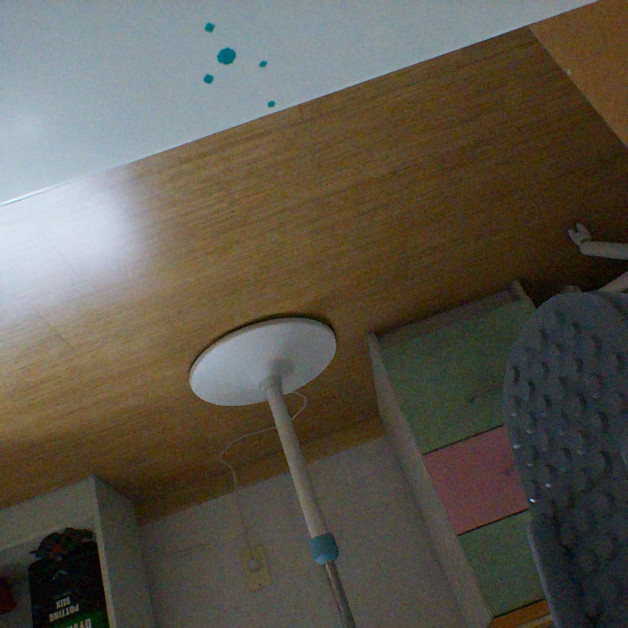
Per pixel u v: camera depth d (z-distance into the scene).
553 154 1.360
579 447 0.084
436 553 1.988
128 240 1.178
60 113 0.263
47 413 1.561
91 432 1.701
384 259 1.478
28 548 1.885
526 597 1.356
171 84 0.268
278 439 2.119
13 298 1.206
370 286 1.551
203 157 1.077
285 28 0.263
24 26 0.231
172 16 0.245
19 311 1.240
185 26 0.249
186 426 1.842
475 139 1.248
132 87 0.263
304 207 1.253
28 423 1.570
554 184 1.448
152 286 1.302
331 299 1.544
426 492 1.680
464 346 1.653
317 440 2.205
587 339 0.084
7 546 1.836
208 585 2.037
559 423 0.088
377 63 0.291
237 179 1.140
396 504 2.076
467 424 1.553
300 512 2.107
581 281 1.877
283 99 0.291
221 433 1.950
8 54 0.237
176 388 1.654
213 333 1.505
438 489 1.489
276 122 1.065
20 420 1.549
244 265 1.339
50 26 0.234
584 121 1.305
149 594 2.004
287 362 1.630
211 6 0.246
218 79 0.273
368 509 2.081
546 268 1.749
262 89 0.283
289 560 2.039
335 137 1.132
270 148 1.106
